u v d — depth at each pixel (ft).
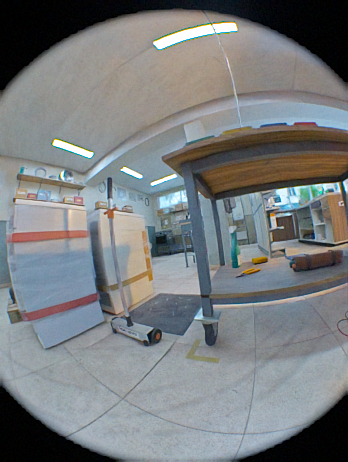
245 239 17.736
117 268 2.199
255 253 9.517
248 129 1.188
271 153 1.231
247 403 0.553
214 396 0.774
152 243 22.895
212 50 2.176
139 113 6.847
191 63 3.223
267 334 1.571
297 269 1.501
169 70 3.689
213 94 5.604
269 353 1.167
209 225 6.997
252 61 2.325
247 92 4.962
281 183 2.499
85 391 0.701
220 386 0.902
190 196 1.699
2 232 4.564
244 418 0.375
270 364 0.973
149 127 8.263
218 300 1.596
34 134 4.336
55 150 7.181
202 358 1.461
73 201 10.461
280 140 1.120
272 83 3.503
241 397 0.660
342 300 1.209
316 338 0.933
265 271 2.006
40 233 1.673
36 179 6.998
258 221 9.337
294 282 1.253
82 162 10.419
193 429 0.372
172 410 0.641
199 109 6.544
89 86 3.371
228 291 1.594
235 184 2.697
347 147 0.593
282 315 1.887
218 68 3.434
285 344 1.185
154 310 3.282
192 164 1.684
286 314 1.860
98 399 0.644
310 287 1.078
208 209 6.986
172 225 22.782
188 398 0.801
